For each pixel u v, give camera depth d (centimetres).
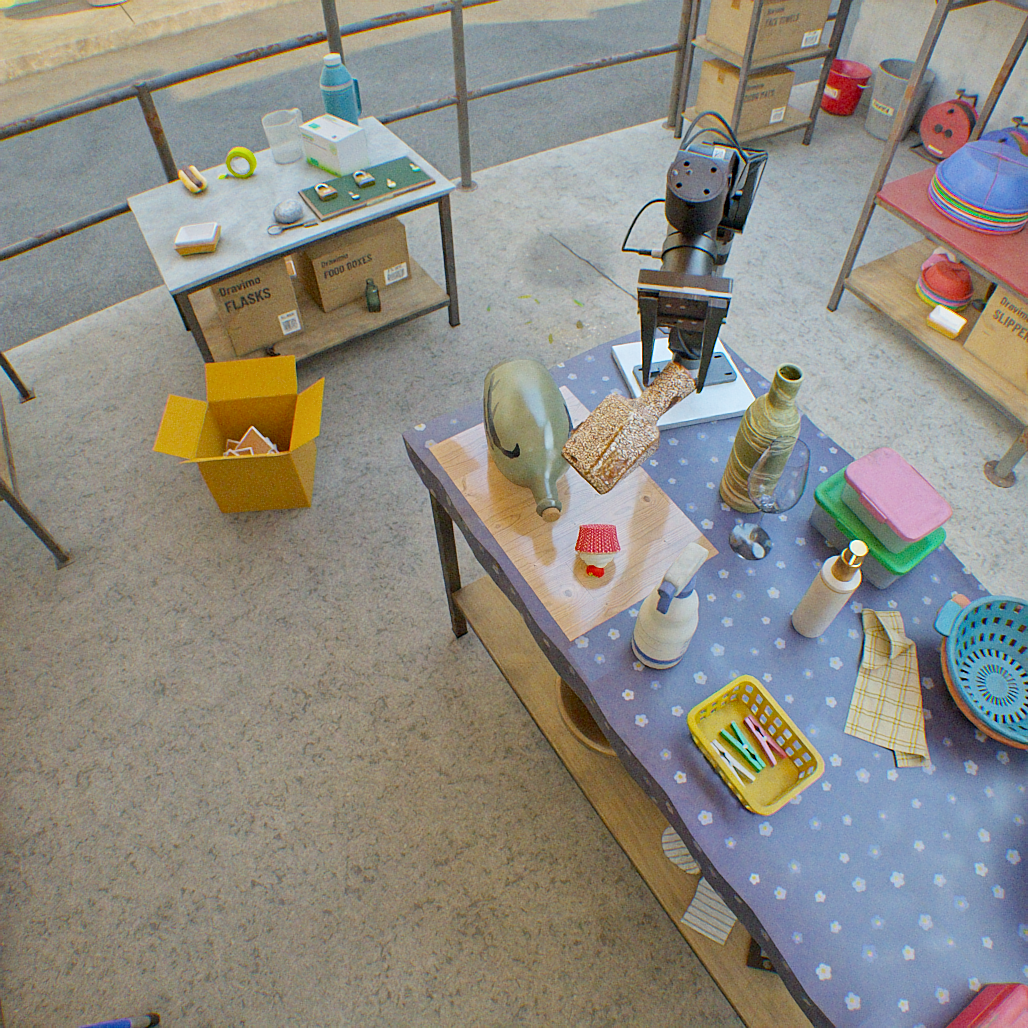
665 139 344.5
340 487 220.2
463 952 146.9
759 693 96.5
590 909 151.8
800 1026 117.2
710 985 141.6
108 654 188.2
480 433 130.4
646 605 97.7
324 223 205.8
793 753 96.3
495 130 350.6
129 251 298.2
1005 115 313.0
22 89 414.3
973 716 90.0
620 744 100.5
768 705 95.6
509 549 116.3
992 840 87.8
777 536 117.0
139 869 156.0
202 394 244.6
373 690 182.8
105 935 147.2
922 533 100.3
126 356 257.5
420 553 206.3
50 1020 137.0
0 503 218.8
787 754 95.6
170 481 222.7
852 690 101.3
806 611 102.7
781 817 91.3
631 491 122.5
